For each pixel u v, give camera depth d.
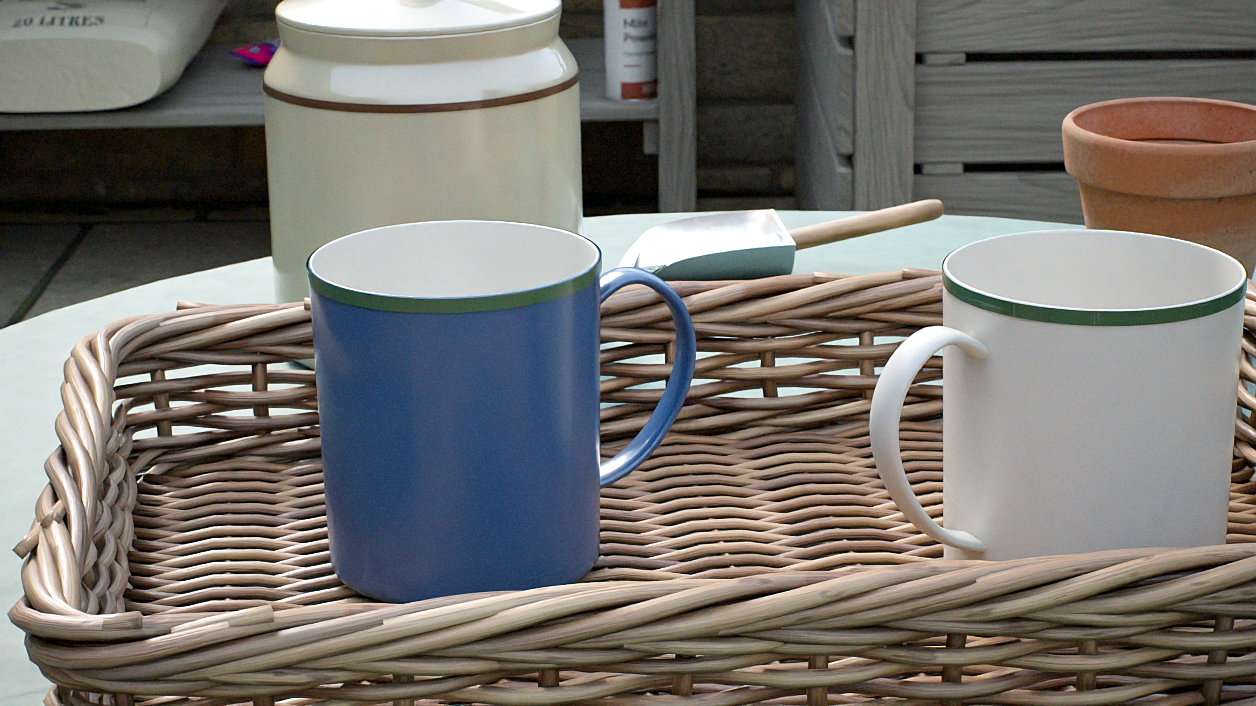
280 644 0.641
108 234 4.053
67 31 3.616
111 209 4.199
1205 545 0.747
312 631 0.642
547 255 0.805
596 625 0.651
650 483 0.873
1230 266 0.759
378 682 0.738
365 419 0.753
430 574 0.760
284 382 0.902
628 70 3.638
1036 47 3.200
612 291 0.786
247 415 0.970
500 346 0.740
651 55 3.644
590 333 0.764
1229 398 0.741
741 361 0.920
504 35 0.975
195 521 0.845
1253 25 3.190
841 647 0.665
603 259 1.163
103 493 0.804
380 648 0.646
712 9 4.139
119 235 4.046
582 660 0.655
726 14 4.141
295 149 0.988
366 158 0.972
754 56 4.144
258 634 0.643
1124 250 0.789
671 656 0.742
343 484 0.767
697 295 0.907
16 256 3.942
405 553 0.760
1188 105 1.073
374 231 0.803
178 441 0.892
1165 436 0.726
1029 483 0.734
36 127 3.641
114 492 0.802
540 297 0.742
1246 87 3.213
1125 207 1.016
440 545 0.757
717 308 0.911
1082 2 3.183
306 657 0.643
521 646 0.650
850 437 0.919
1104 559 0.669
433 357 0.739
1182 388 0.724
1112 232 0.789
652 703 0.666
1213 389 0.731
